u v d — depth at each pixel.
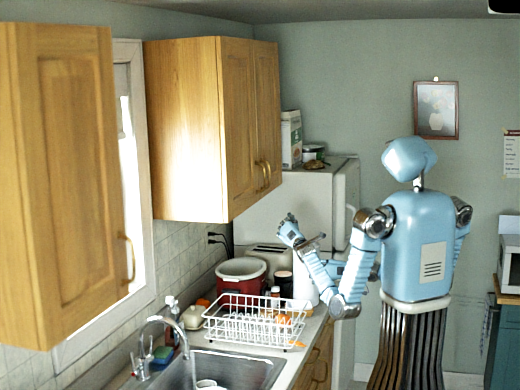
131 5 2.207
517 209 3.090
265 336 2.449
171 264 2.622
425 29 3.105
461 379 3.434
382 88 3.297
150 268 2.429
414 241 1.915
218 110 2.222
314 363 2.417
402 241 1.932
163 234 2.535
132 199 2.334
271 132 2.807
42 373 1.813
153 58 2.288
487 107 3.048
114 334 2.205
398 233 1.934
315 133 3.538
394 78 3.252
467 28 2.996
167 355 2.273
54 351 1.856
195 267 2.868
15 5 1.619
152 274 2.445
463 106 3.110
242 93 2.405
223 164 2.265
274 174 2.882
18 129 1.196
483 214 3.189
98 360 2.110
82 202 1.408
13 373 1.687
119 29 2.139
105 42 1.455
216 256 3.114
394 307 2.022
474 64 3.027
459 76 3.081
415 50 3.159
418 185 1.973
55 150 1.304
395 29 3.181
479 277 3.274
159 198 2.418
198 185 2.329
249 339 2.388
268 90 2.739
